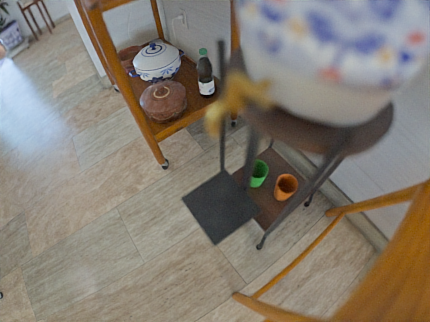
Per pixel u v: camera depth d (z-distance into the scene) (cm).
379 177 56.2
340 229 75.9
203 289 67.8
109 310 62.3
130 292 67.1
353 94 19.0
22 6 204.5
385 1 10.5
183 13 105.6
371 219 66.7
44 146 112.8
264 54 22.3
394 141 46.2
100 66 126.2
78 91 142.2
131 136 112.0
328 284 63.8
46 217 85.5
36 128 123.4
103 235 80.9
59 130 119.8
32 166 104.3
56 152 109.2
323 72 18.3
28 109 138.1
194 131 111.0
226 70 34.0
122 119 120.1
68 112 129.1
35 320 54.8
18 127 126.7
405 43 12.4
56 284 66.6
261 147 102.6
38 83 159.9
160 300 65.5
